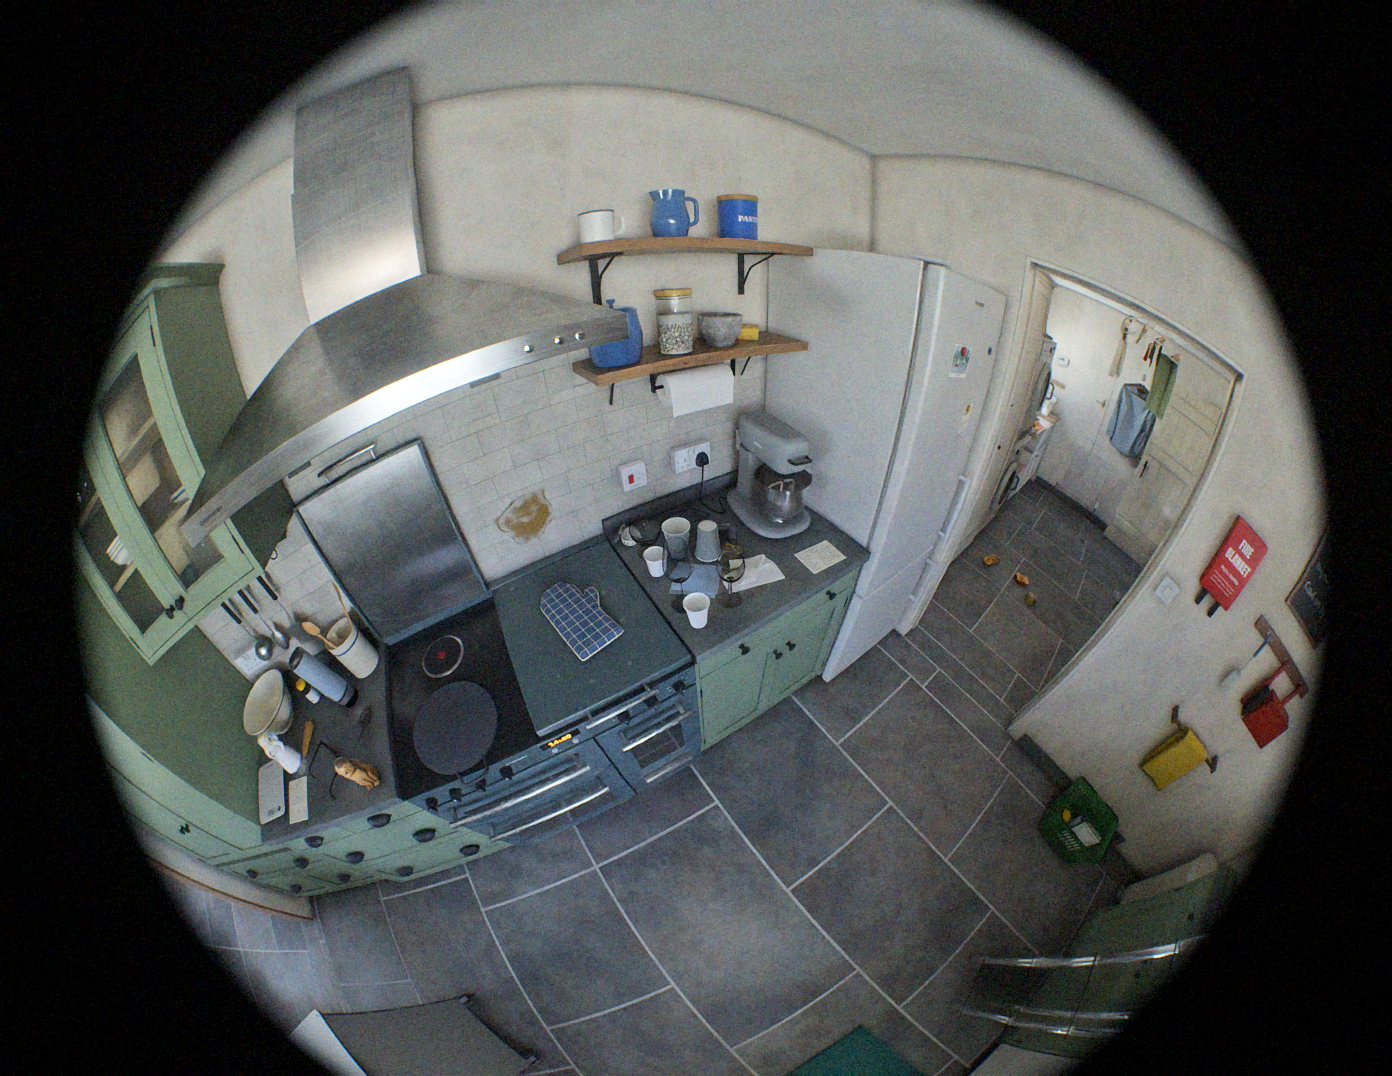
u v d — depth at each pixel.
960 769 1.424
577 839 1.318
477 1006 0.615
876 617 1.666
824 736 1.662
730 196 0.687
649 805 1.453
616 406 1.109
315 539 0.701
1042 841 1.014
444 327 0.436
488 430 0.923
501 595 1.146
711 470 1.479
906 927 0.923
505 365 0.482
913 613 1.928
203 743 0.326
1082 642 1.820
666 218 0.659
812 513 1.422
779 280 1.052
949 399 0.945
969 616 2.117
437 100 0.250
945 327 0.736
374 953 0.633
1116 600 2.033
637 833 1.355
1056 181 0.394
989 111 0.264
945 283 0.640
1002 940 0.719
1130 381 1.845
